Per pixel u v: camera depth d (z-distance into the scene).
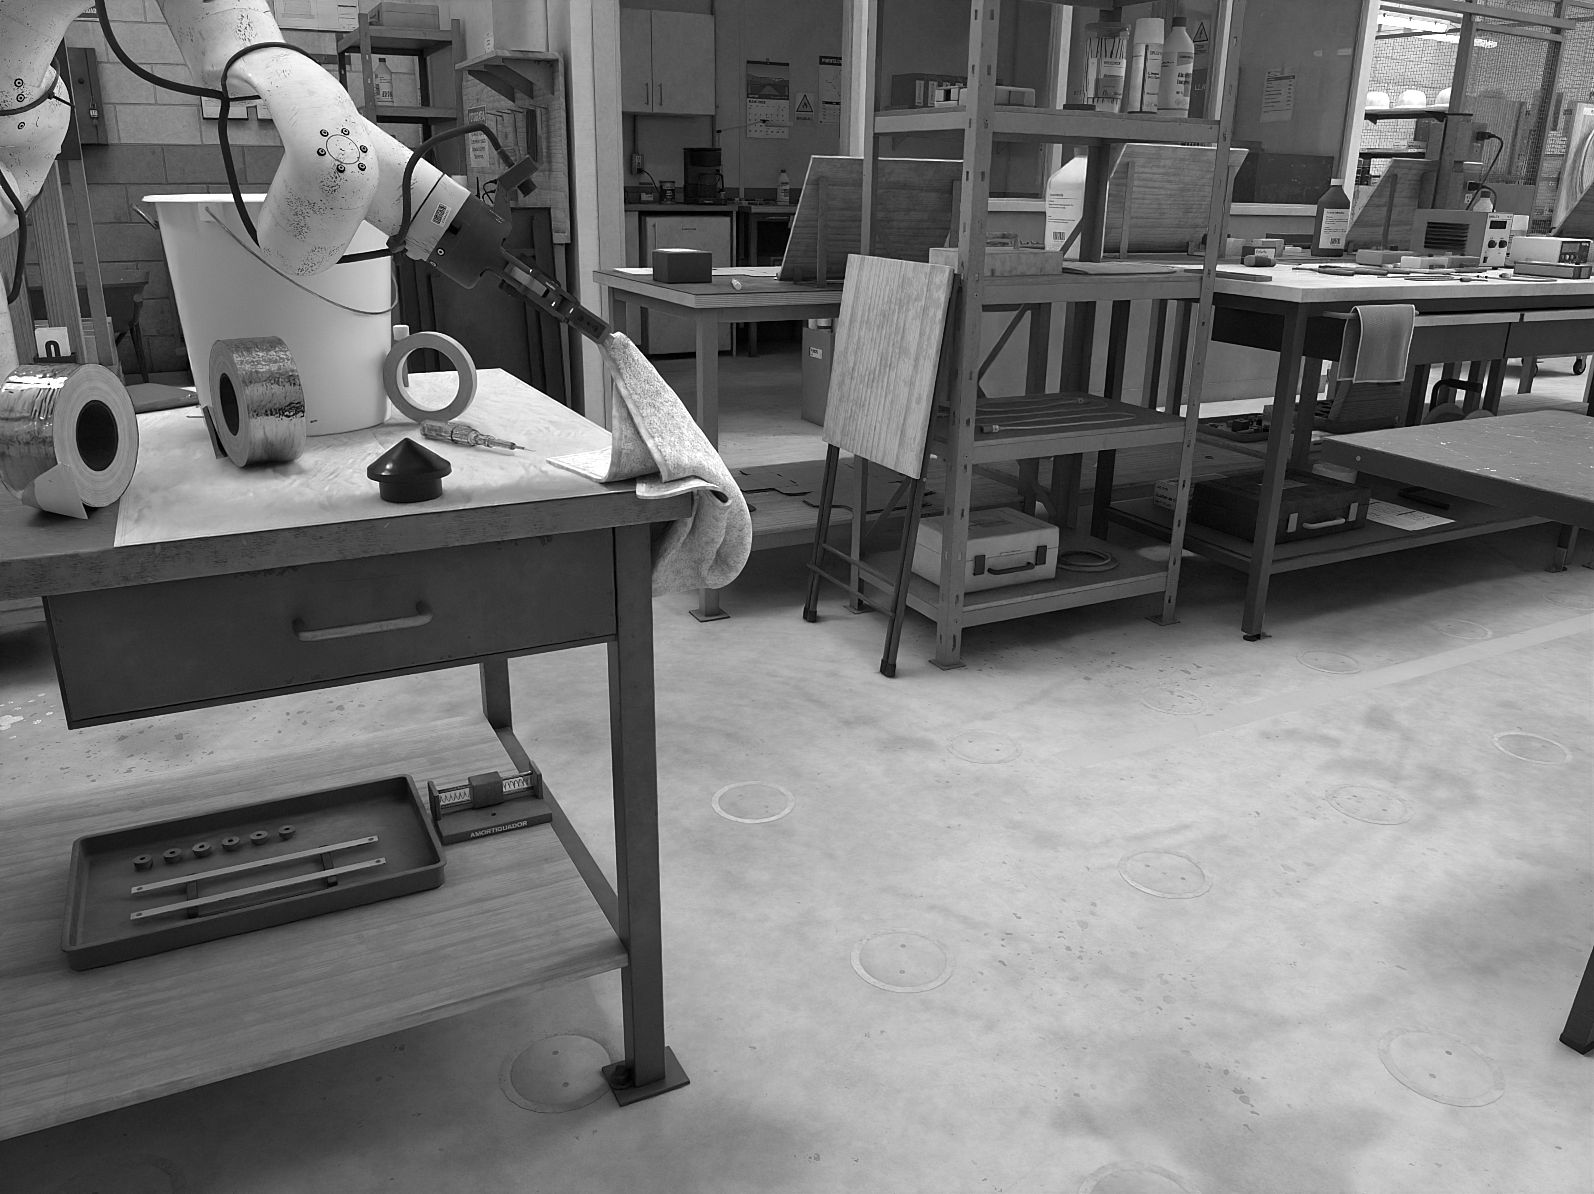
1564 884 1.868
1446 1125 1.376
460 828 1.577
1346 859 1.935
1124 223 3.215
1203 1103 1.410
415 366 4.132
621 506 1.138
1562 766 2.260
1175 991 1.610
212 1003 1.251
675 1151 1.328
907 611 3.028
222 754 2.215
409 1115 1.369
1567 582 3.352
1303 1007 1.580
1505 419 1.765
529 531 1.103
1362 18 5.827
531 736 2.316
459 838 1.568
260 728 2.323
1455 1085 1.438
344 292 1.311
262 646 1.049
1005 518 2.884
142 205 6.160
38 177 1.188
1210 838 1.994
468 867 1.515
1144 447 3.976
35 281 5.777
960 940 1.715
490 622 1.143
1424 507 3.341
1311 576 3.361
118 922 1.375
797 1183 1.288
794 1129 1.364
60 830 1.572
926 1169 1.310
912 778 2.181
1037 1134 1.361
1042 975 1.641
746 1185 1.284
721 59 7.291
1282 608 3.099
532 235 4.229
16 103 1.073
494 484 1.149
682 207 6.840
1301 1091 1.430
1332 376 4.671
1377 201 3.732
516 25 4.016
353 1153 1.312
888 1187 1.285
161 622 1.003
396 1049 1.474
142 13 5.906
